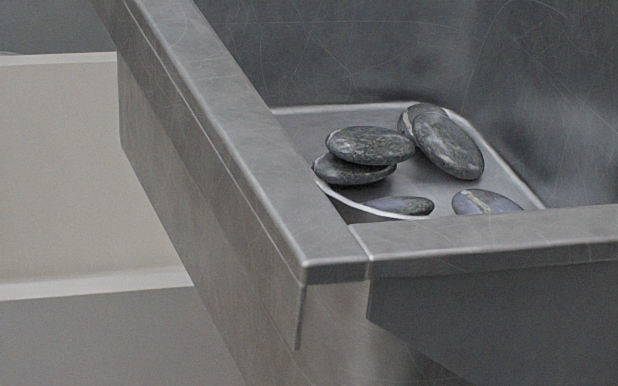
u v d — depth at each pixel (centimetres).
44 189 202.1
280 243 80.1
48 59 196.4
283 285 80.1
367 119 134.3
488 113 132.4
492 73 131.8
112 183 204.6
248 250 84.6
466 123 135.0
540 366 86.4
